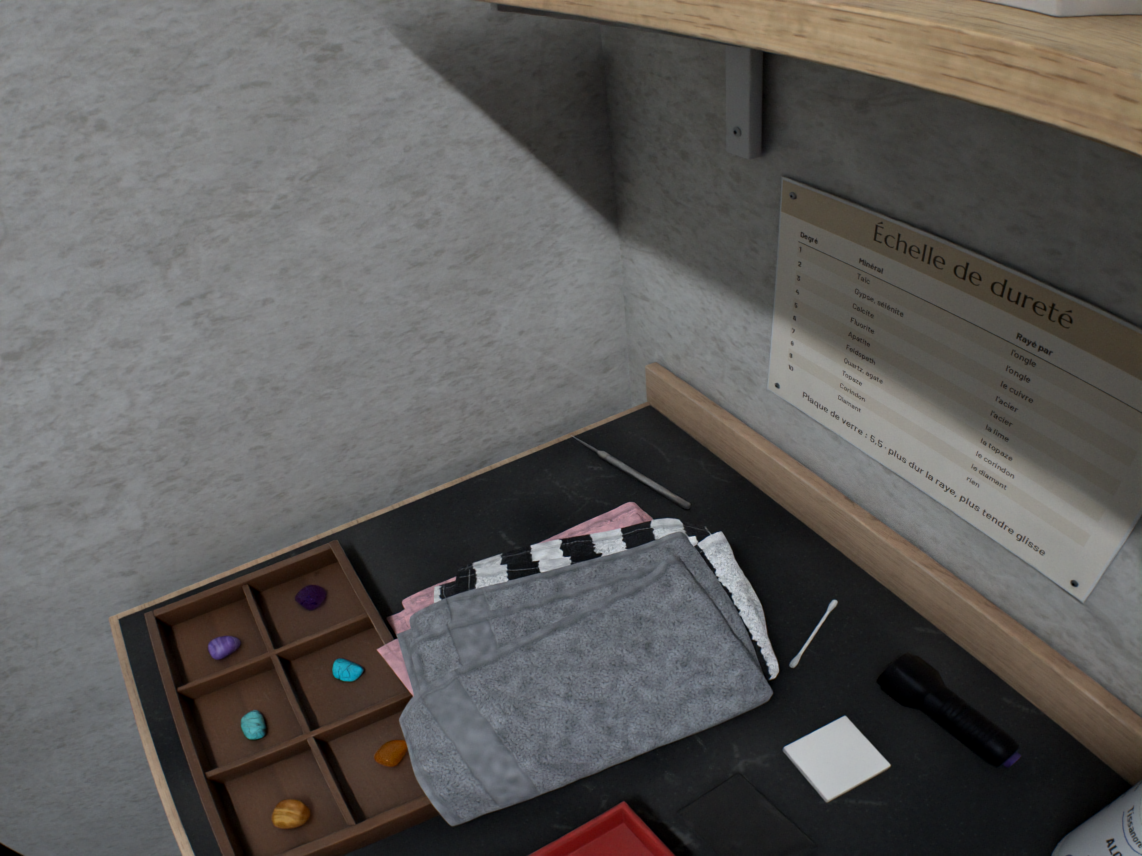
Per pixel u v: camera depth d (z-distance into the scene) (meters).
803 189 0.505
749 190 0.559
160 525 0.683
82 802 0.846
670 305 0.731
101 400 0.587
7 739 0.727
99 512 0.642
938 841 0.428
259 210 0.567
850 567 0.621
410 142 0.594
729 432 0.709
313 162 0.565
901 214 0.450
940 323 0.458
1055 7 0.168
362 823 0.454
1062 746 0.466
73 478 0.612
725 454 0.734
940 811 0.445
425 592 0.629
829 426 0.601
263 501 0.727
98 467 0.618
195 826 0.476
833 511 0.624
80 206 0.497
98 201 0.502
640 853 0.445
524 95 0.616
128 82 0.465
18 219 0.478
